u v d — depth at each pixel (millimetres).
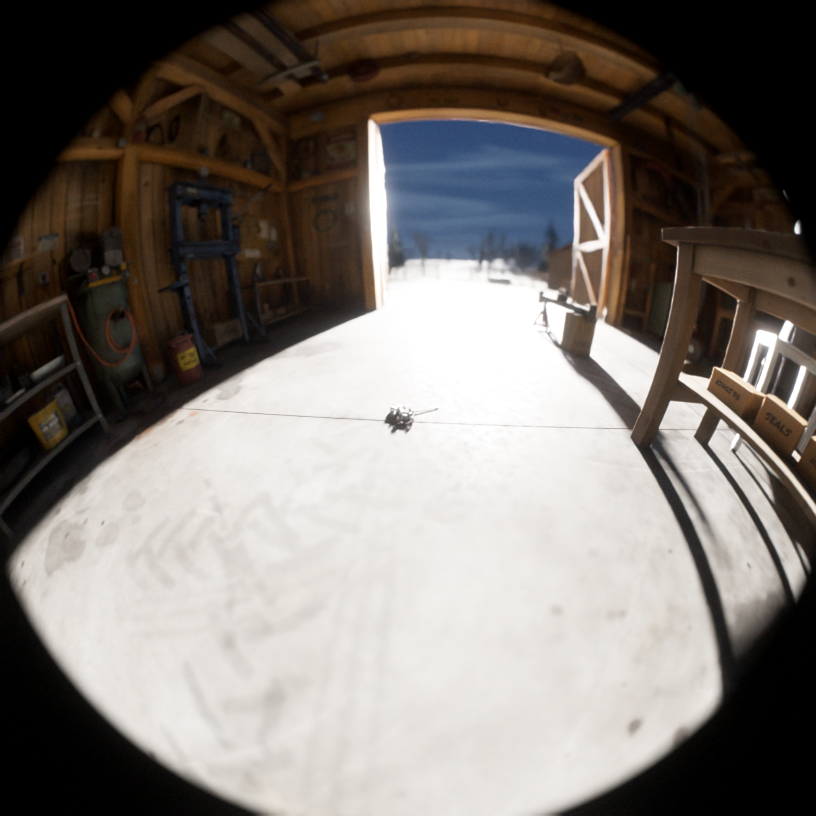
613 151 1726
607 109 1200
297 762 104
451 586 420
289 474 706
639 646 212
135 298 1142
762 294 258
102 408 1039
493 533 521
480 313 3214
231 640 281
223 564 426
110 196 589
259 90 1213
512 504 590
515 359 1545
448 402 1066
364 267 3236
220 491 624
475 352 1667
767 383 360
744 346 411
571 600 349
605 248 2865
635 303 2936
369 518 576
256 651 276
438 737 168
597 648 247
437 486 663
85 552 290
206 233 1773
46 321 437
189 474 674
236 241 1763
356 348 1826
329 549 497
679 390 595
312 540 515
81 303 608
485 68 1091
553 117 1604
